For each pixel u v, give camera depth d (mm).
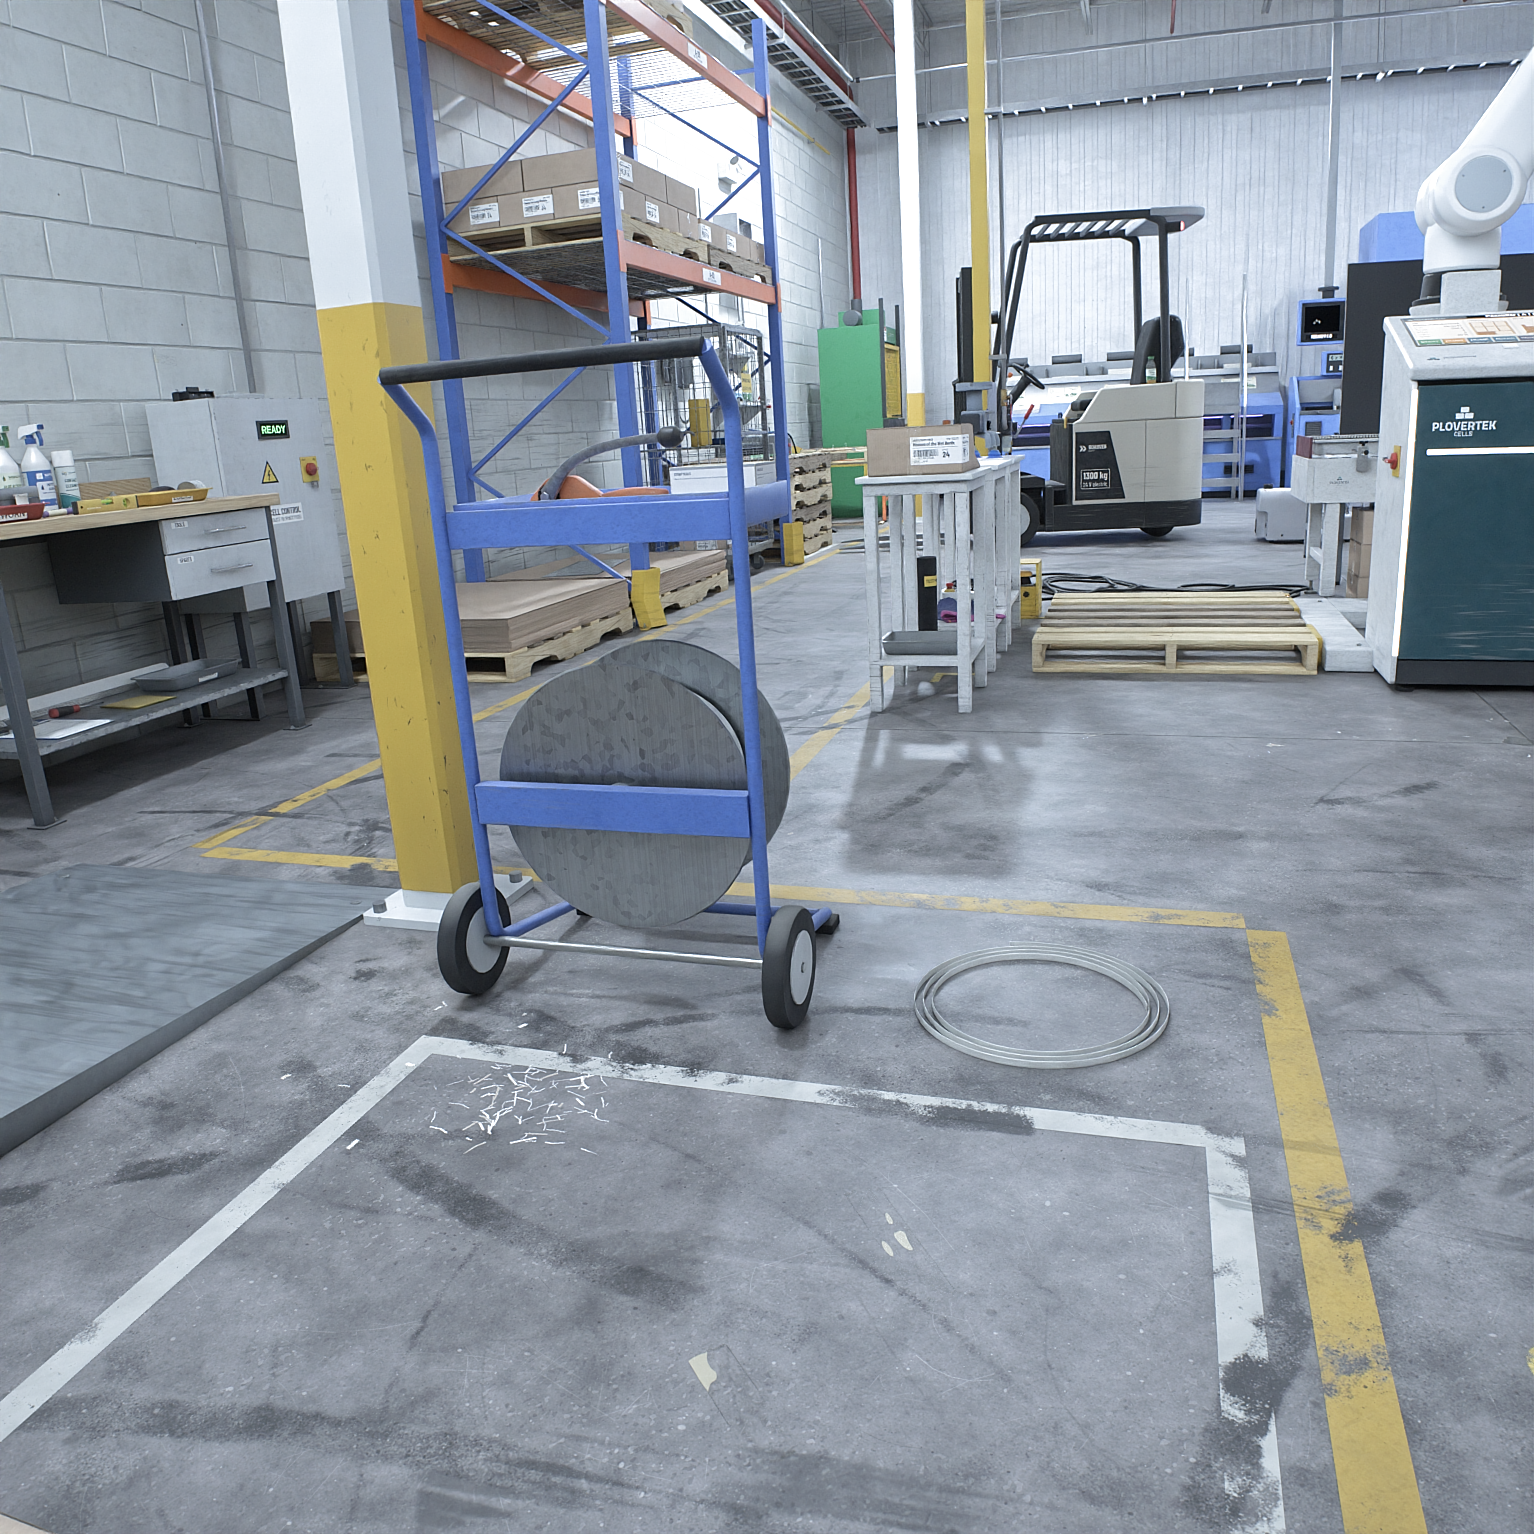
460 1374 1216
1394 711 3573
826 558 8675
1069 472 8444
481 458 6497
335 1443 1132
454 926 1989
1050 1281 1301
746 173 10554
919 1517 1019
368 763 3703
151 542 3622
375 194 2055
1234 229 12837
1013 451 12824
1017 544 5239
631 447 5763
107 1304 1339
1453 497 3577
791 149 11849
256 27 4674
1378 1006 1841
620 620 5786
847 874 2544
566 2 5901
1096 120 12944
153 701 3748
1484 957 1974
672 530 1747
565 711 1943
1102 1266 1318
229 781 3597
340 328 2118
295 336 5014
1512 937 2039
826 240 13245
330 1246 1430
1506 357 3449
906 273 10642
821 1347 1228
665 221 6197
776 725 2059
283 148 4876
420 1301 1328
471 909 2033
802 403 12518
